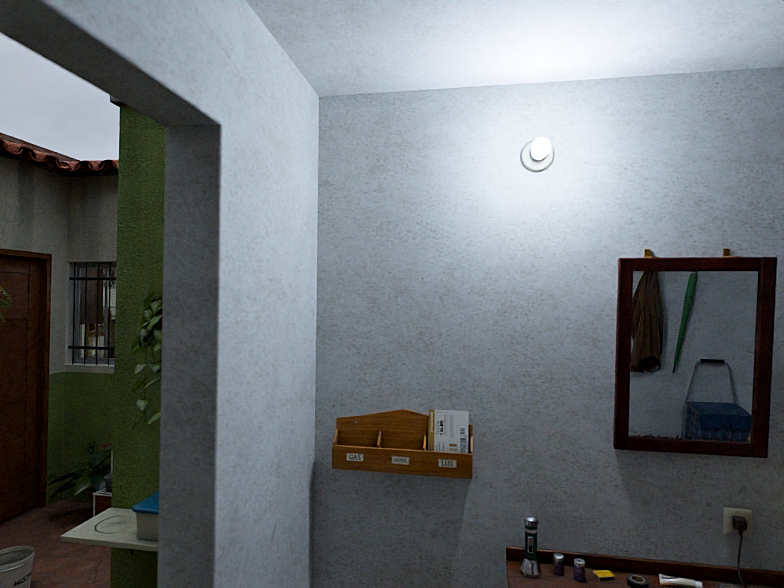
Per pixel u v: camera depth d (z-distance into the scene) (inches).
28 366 151.98
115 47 32.18
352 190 72.61
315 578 72.43
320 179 73.50
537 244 67.88
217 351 45.33
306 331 69.01
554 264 67.43
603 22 53.44
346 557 71.68
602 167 66.60
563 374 66.95
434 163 70.57
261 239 54.30
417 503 70.04
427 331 70.28
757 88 63.49
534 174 68.13
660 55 60.46
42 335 156.01
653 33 55.52
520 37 56.65
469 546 68.67
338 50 60.04
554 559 63.39
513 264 68.38
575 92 67.40
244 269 50.35
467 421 68.70
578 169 67.13
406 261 71.00
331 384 72.58
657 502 64.59
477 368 68.96
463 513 68.90
